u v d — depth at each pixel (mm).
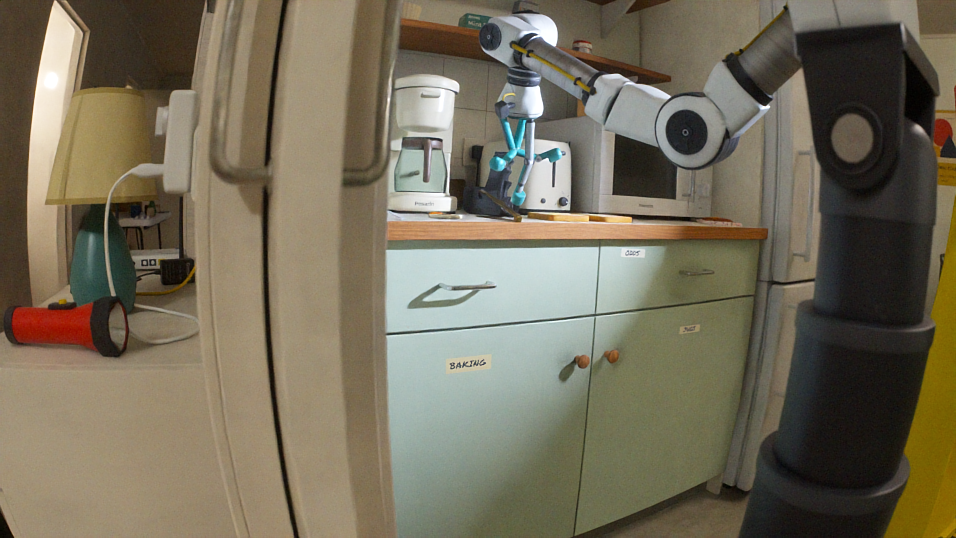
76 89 2300
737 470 1559
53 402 337
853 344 295
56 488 331
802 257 1473
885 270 290
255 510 331
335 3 251
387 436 394
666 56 1766
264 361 331
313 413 272
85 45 2274
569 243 1099
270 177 291
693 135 627
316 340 270
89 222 521
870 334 287
